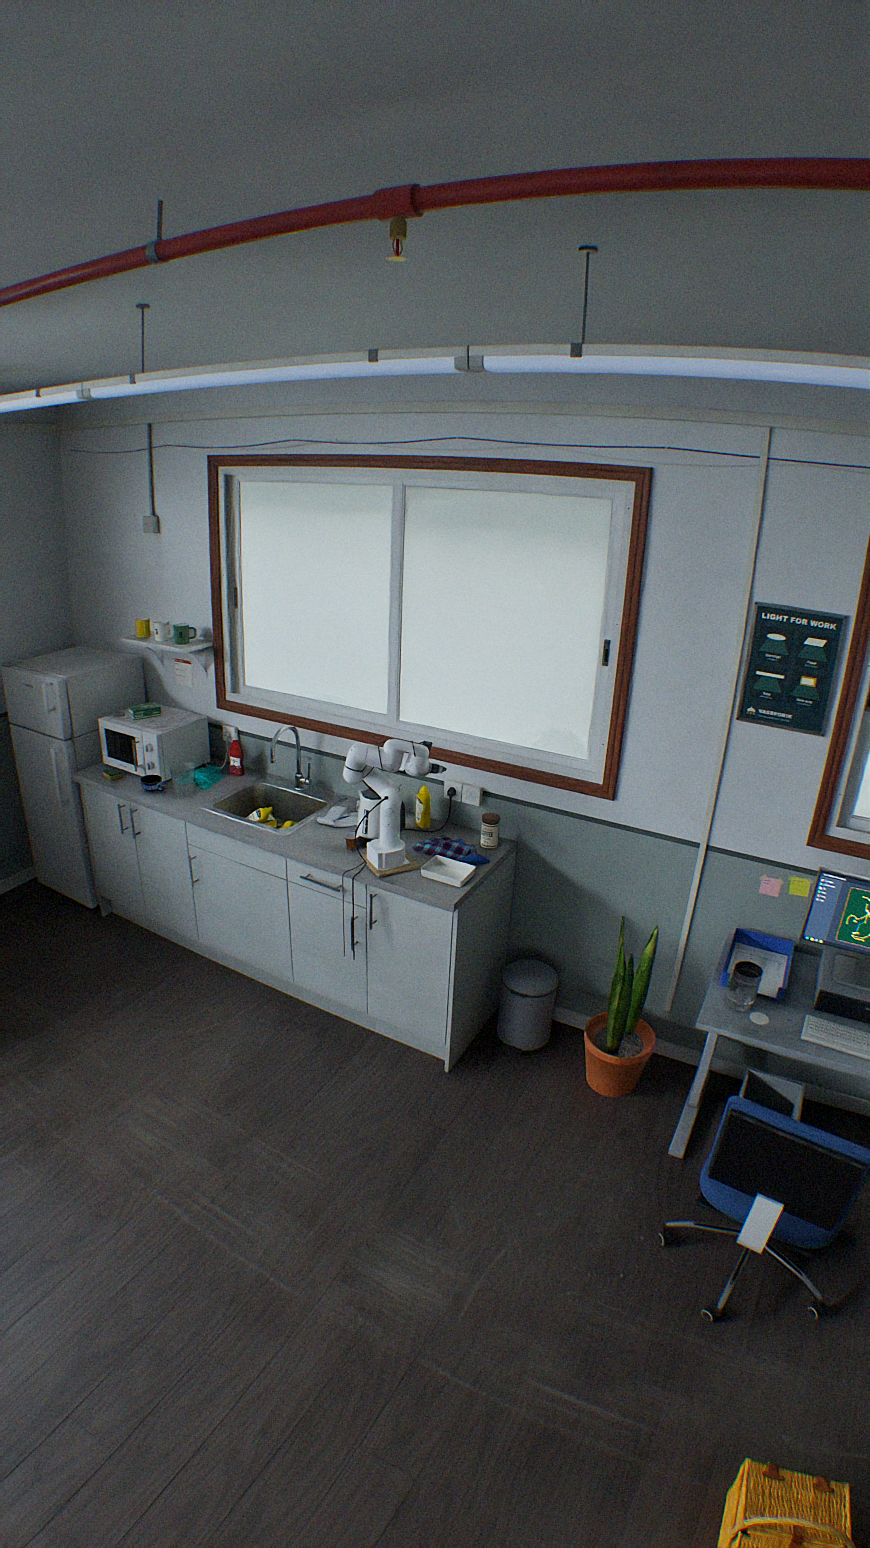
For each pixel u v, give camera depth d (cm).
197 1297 210.5
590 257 131.7
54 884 425.2
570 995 345.2
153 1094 293.2
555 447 272.4
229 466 346.8
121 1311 202.0
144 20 52.7
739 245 114.0
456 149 85.4
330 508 334.3
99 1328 195.3
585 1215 249.1
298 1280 220.3
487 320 200.0
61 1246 220.9
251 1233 236.0
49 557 412.1
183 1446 164.9
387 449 305.5
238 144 83.1
